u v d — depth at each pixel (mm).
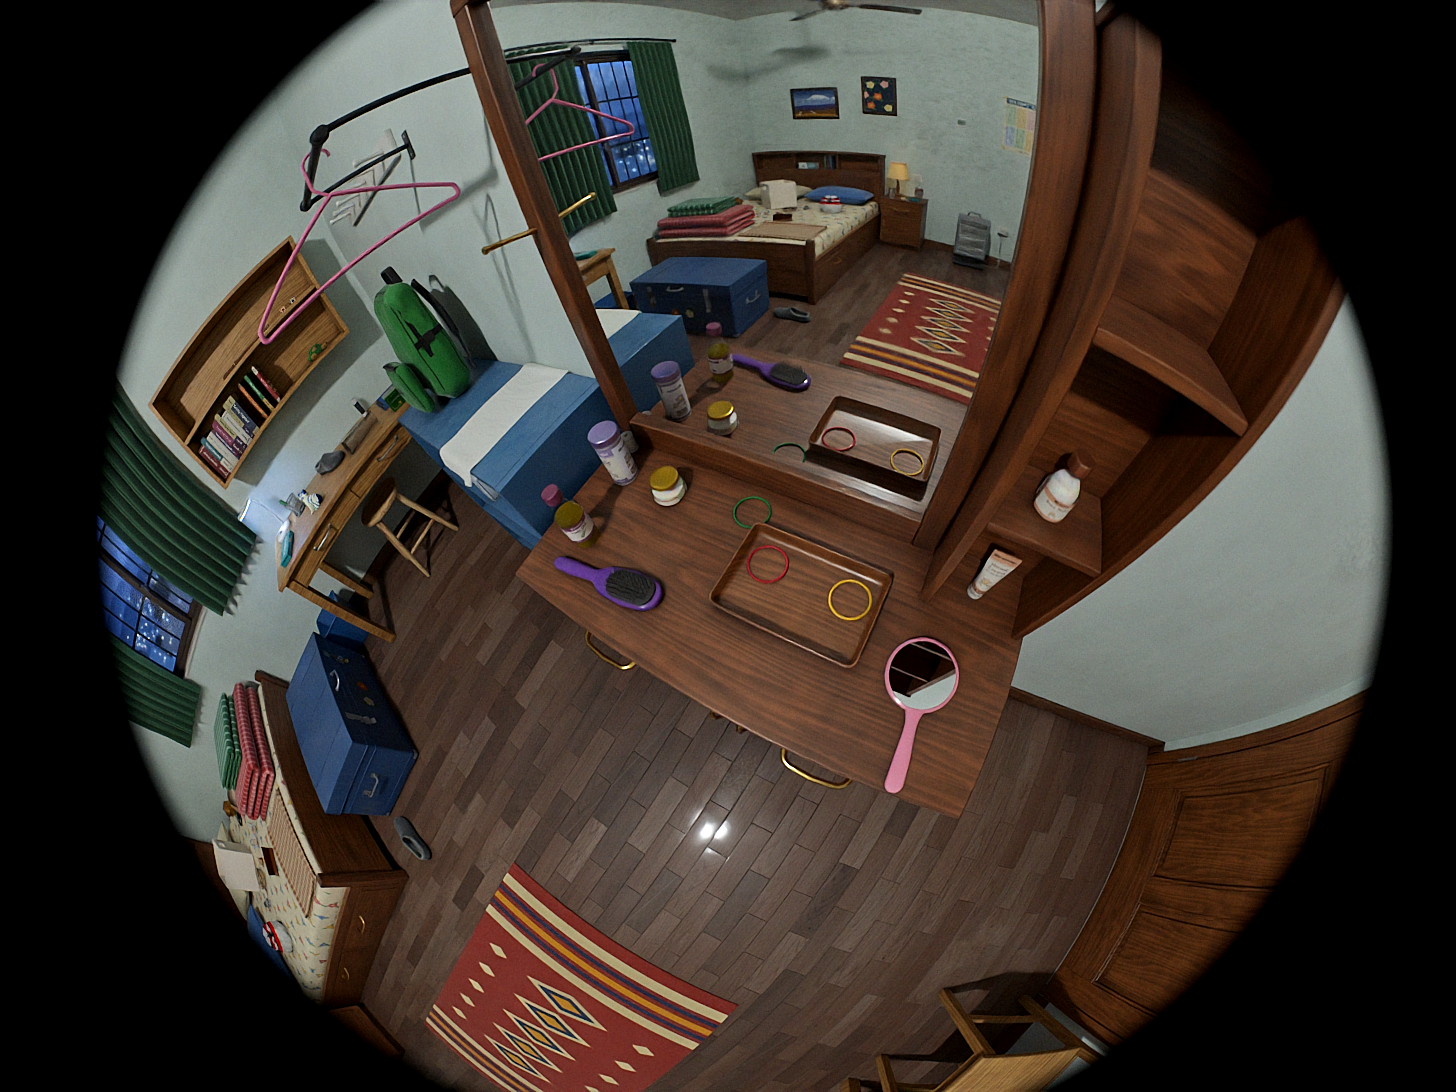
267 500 905
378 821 896
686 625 594
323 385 1052
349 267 271
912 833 863
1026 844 739
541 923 738
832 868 843
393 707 1229
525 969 595
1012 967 456
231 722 493
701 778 1053
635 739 1139
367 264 807
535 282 588
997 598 542
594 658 1308
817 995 561
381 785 899
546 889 828
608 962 662
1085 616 554
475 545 1671
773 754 1073
